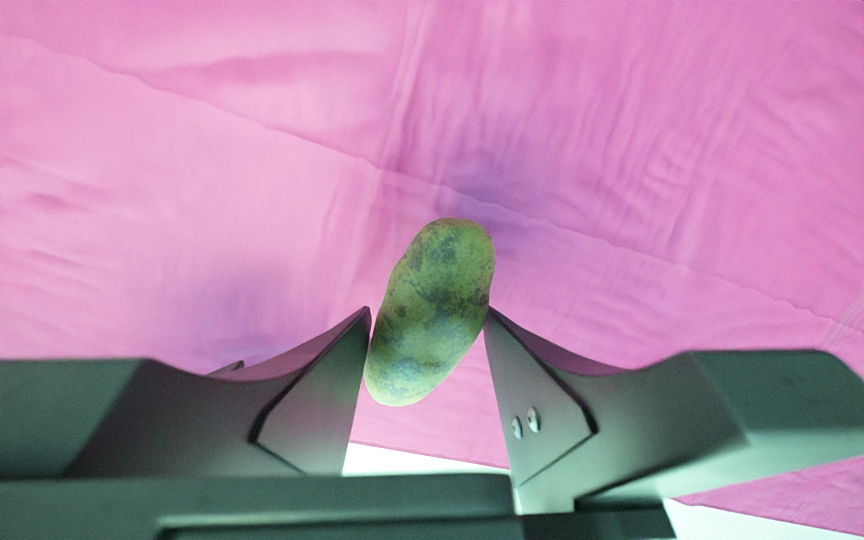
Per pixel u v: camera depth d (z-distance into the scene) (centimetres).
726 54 18.5
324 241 19.9
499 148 19.1
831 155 21.0
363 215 18.8
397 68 16.5
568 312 23.1
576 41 17.6
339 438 10.5
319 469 8.7
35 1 15.1
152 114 17.0
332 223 19.5
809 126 20.2
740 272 23.3
